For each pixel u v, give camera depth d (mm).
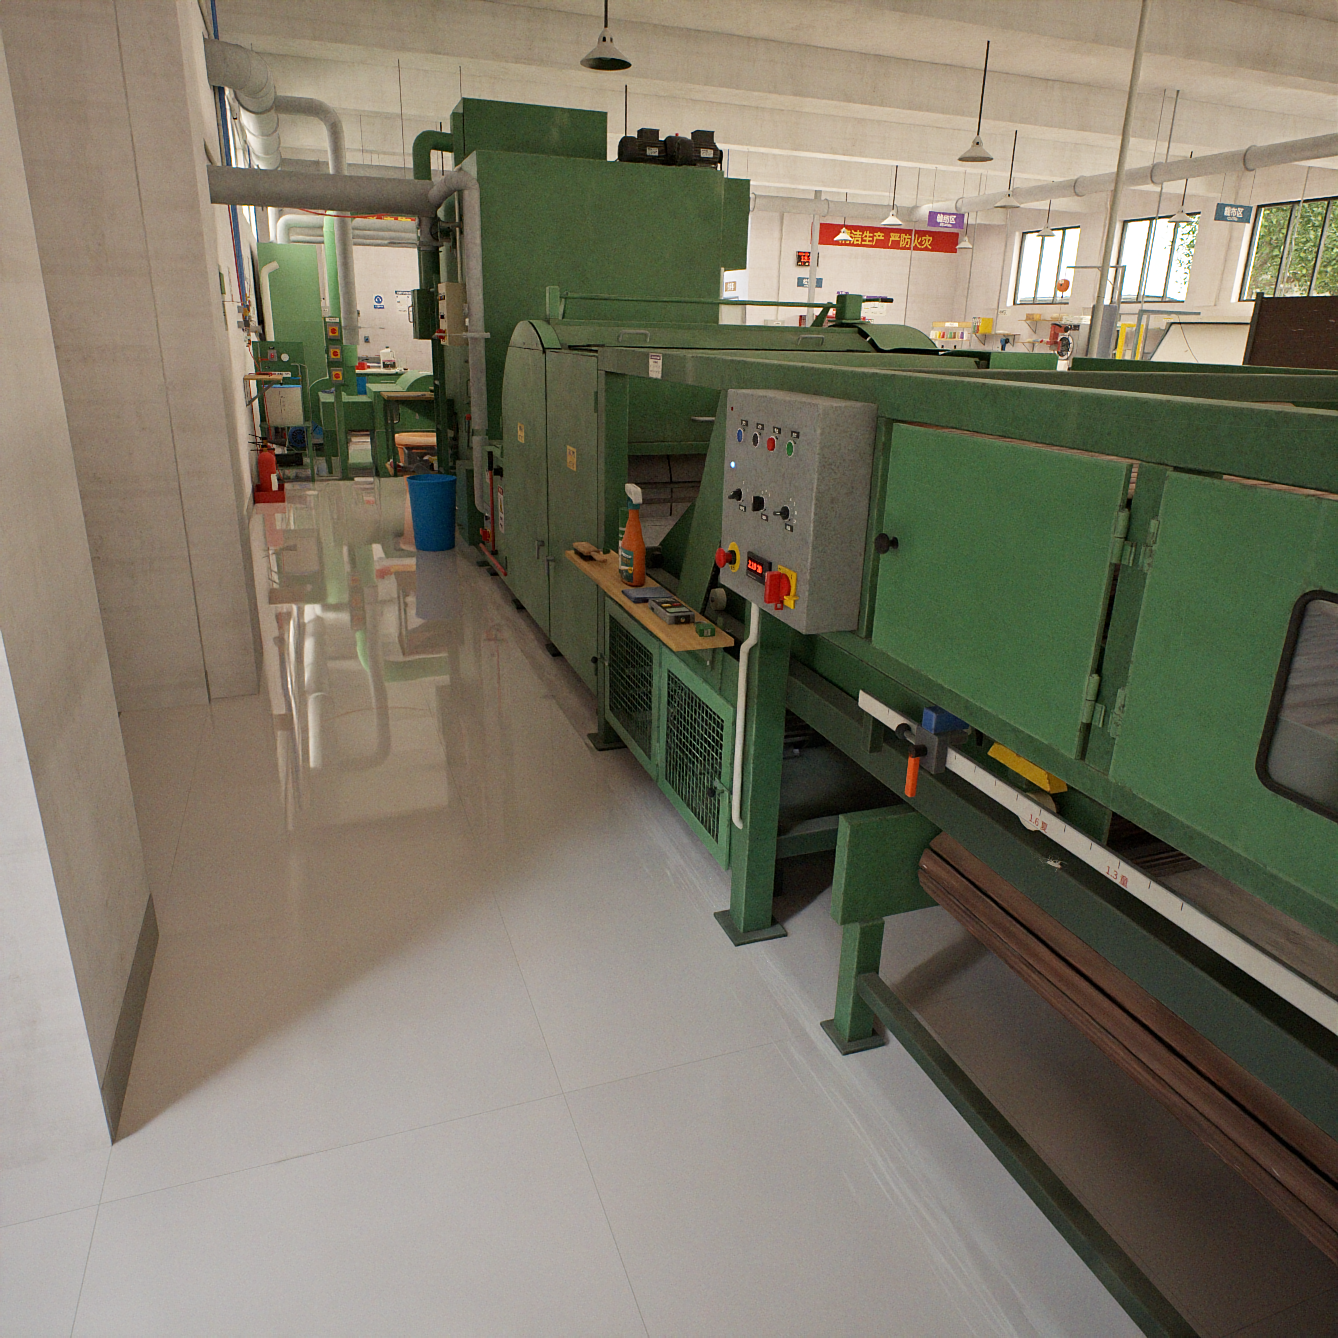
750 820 2273
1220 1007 1165
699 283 5820
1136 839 1510
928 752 1581
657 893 2558
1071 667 1221
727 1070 1951
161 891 2504
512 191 5305
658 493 3632
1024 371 2046
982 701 1395
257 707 3707
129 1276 1494
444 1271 1519
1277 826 970
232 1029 2025
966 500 1388
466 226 5139
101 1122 1708
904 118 12385
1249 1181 1253
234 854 2687
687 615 2334
